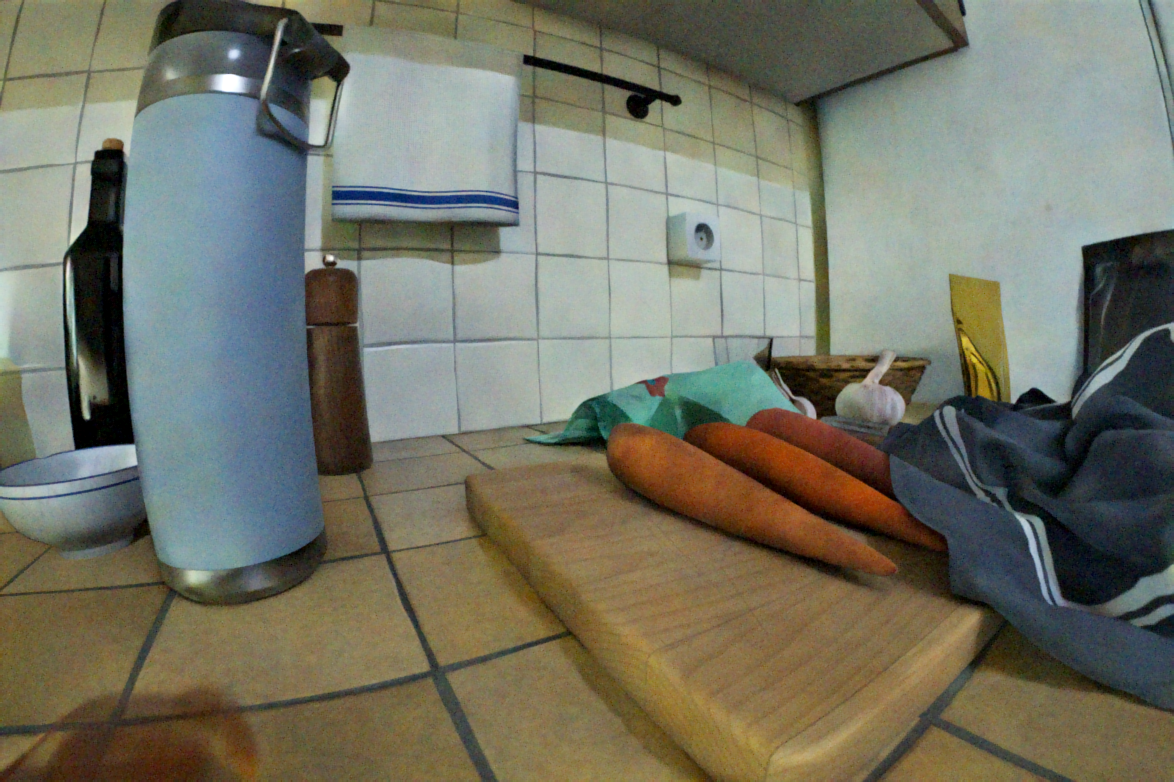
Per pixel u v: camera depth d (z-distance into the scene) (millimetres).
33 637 110
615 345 635
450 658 144
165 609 151
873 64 612
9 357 296
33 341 309
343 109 398
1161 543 95
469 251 529
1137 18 299
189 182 136
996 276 562
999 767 75
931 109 599
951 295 506
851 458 230
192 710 102
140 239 135
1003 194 531
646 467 227
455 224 483
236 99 141
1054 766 68
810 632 115
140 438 146
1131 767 57
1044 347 511
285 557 172
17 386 303
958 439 208
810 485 199
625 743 107
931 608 116
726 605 134
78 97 298
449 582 197
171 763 80
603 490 253
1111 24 331
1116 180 387
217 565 153
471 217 468
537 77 545
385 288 488
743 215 736
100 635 124
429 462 410
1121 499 123
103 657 113
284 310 173
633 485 236
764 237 764
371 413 493
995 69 493
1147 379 167
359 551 225
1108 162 391
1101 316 391
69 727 80
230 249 149
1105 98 371
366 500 305
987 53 495
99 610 139
